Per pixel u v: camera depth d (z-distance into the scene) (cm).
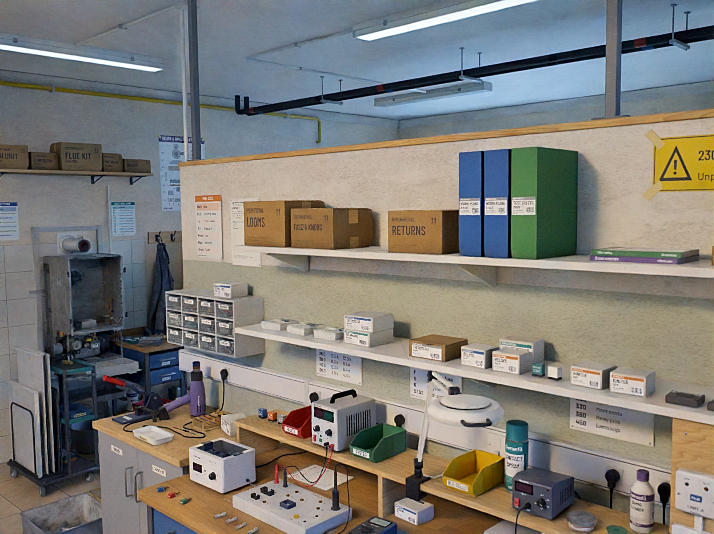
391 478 212.3
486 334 219.7
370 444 234.4
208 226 321.6
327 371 271.6
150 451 274.2
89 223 546.7
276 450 280.4
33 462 453.6
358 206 254.8
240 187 303.7
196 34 324.0
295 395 281.0
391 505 220.4
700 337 174.9
